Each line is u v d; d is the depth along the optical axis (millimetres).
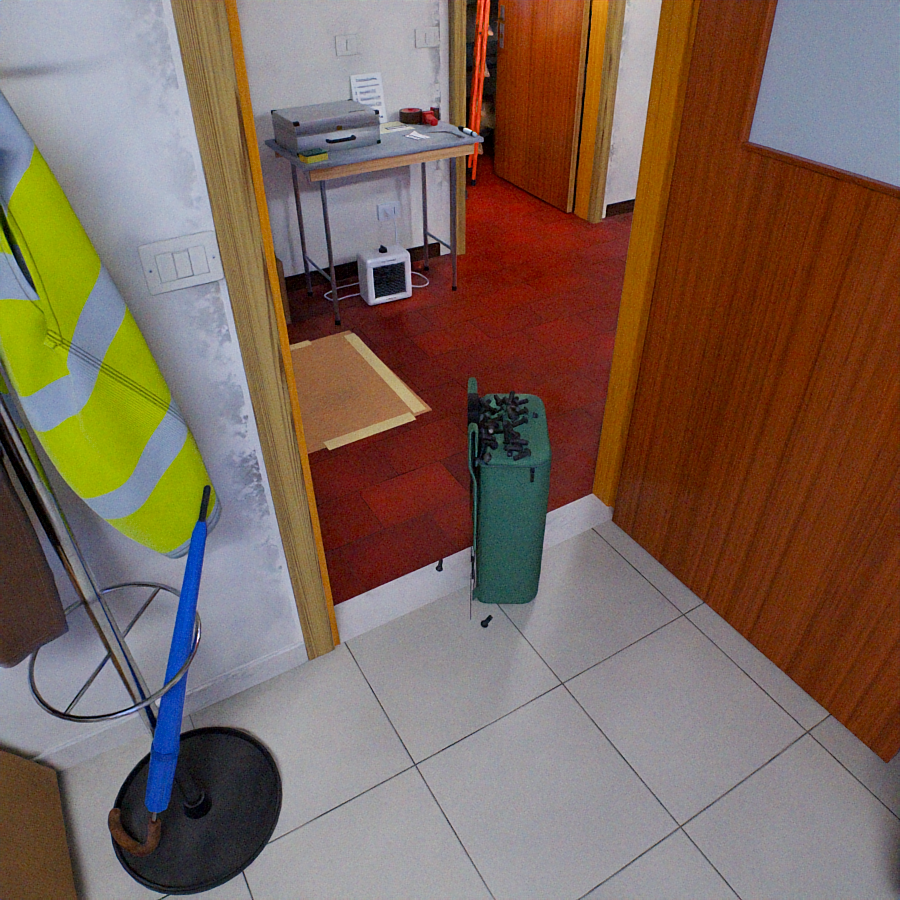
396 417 2541
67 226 728
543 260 3664
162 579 1371
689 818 1406
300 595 1580
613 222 4110
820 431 1368
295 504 1430
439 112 3131
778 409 1440
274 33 2747
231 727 1579
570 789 1461
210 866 1325
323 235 3327
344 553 2013
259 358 1212
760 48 1204
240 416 1268
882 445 1260
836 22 1096
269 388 1254
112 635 1056
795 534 1506
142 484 916
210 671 1578
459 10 3024
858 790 1439
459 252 3717
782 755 1509
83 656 1369
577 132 3944
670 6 1378
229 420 1260
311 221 3258
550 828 1396
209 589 1447
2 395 792
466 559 1991
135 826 1384
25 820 1261
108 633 1049
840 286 1232
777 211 1292
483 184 4693
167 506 969
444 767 1504
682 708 1608
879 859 1325
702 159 1398
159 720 1157
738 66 1257
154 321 1094
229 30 931
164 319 1101
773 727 1563
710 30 1280
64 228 726
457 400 2630
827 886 1290
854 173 1153
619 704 1620
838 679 1525
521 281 3459
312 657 1719
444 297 3322
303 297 3339
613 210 4170
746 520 1620
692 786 1460
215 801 1428
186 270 1067
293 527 1460
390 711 1613
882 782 1450
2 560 837
